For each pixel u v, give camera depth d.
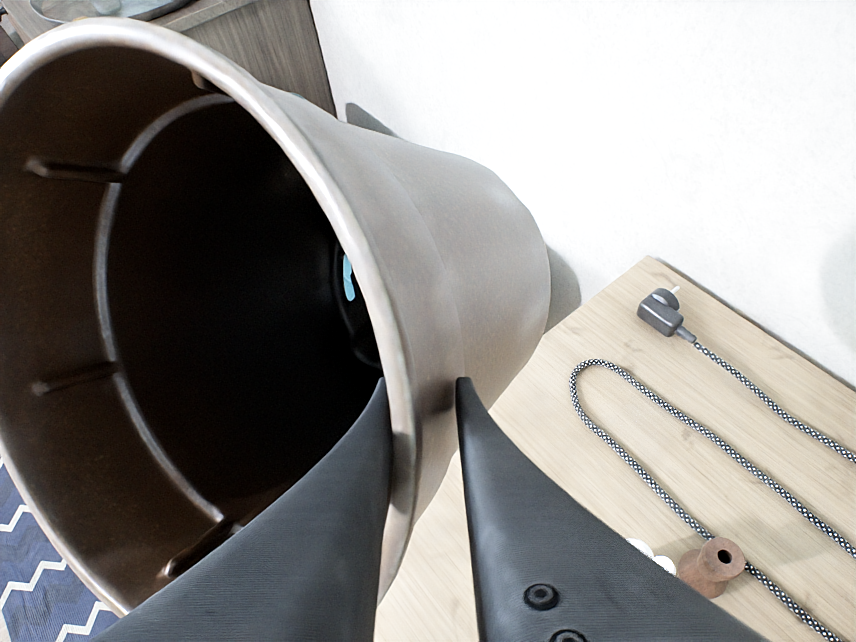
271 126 0.104
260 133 0.193
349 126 0.164
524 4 0.692
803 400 0.608
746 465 0.565
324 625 0.059
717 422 0.600
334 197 0.101
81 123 0.160
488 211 0.195
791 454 0.575
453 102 0.926
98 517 0.187
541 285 0.232
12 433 0.183
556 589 0.063
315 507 0.079
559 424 0.612
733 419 0.601
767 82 0.517
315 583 0.065
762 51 0.506
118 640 0.056
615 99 0.664
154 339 0.221
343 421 0.260
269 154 0.214
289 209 0.256
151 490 0.202
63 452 0.191
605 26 0.619
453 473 0.589
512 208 0.223
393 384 0.104
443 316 0.130
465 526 0.557
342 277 0.299
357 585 0.067
